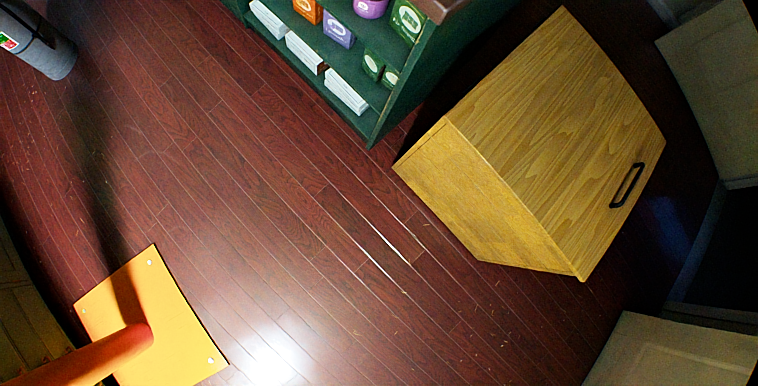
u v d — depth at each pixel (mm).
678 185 1489
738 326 869
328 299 1251
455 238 1319
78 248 1151
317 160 1291
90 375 698
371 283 1272
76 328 1114
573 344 1336
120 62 1236
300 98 1305
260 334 1212
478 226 1013
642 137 742
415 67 629
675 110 1538
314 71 1189
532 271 1342
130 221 1192
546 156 700
